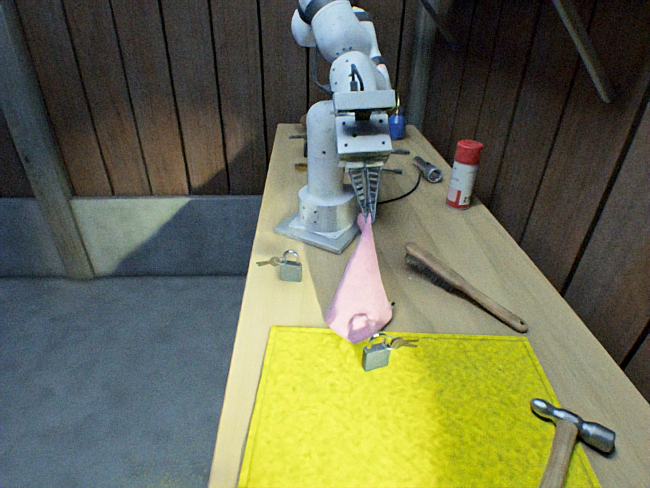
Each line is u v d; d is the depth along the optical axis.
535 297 0.722
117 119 1.730
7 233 1.969
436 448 0.466
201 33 1.562
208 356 1.704
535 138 0.888
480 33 1.151
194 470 1.277
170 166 1.868
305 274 0.768
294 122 1.790
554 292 0.736
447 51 1.423
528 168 0.921
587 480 0.428
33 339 1.741
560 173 0.798
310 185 0.848
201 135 1.797
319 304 0.694
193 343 1.766
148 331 1.819
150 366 1.644
